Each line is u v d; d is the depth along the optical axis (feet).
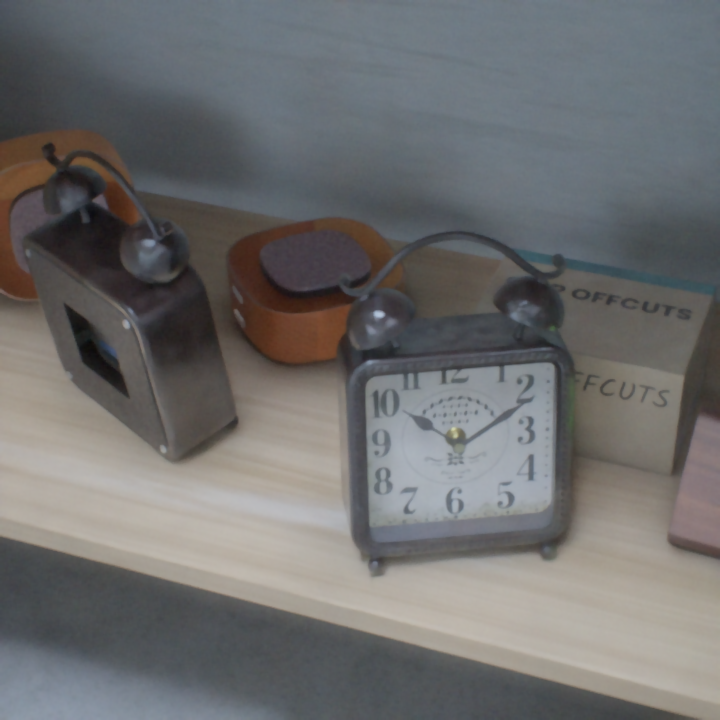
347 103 4.944
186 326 3.955
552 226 4.929
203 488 4.108
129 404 4.173
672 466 4.112
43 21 5.163
